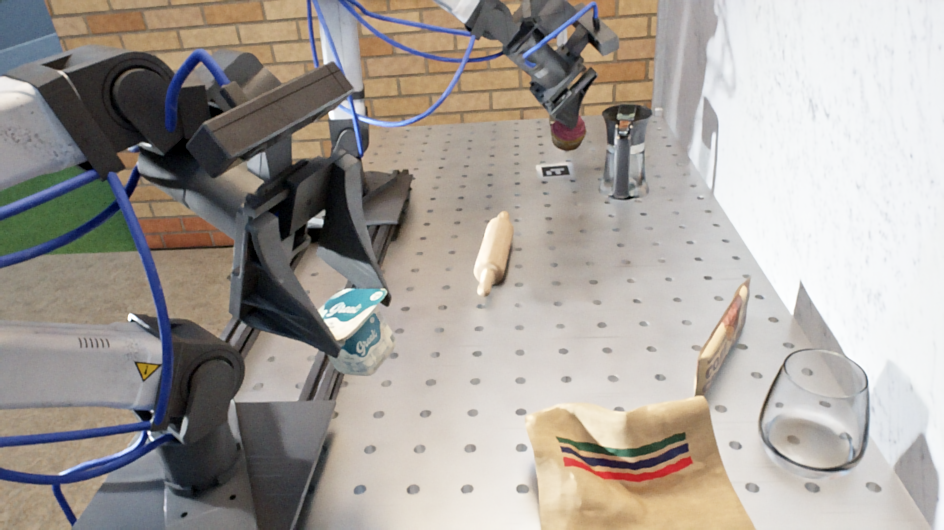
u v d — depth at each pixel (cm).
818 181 71.4
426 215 113.6
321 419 65.6
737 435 63.9
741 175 96.6
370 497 61.1
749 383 70.1
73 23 240.6
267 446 63.0
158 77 43.8
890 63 56.6
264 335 85.8
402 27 232.4
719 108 106.0
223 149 38.3
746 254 93.2
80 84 40.9
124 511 57.5
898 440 57.7
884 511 55.2
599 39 102.8
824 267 70.8
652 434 56.4
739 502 56.6
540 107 243.3
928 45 51.3
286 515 55.6
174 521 54.8
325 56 99.8
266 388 76.3
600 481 57.2
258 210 44.3
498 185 122.3
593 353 76.8
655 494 58.2
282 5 231.8
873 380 61.6
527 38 101.9
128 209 43.1
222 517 54.8
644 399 69.4
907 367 55.9
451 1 97.8
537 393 71.6
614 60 232.9
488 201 116.4
